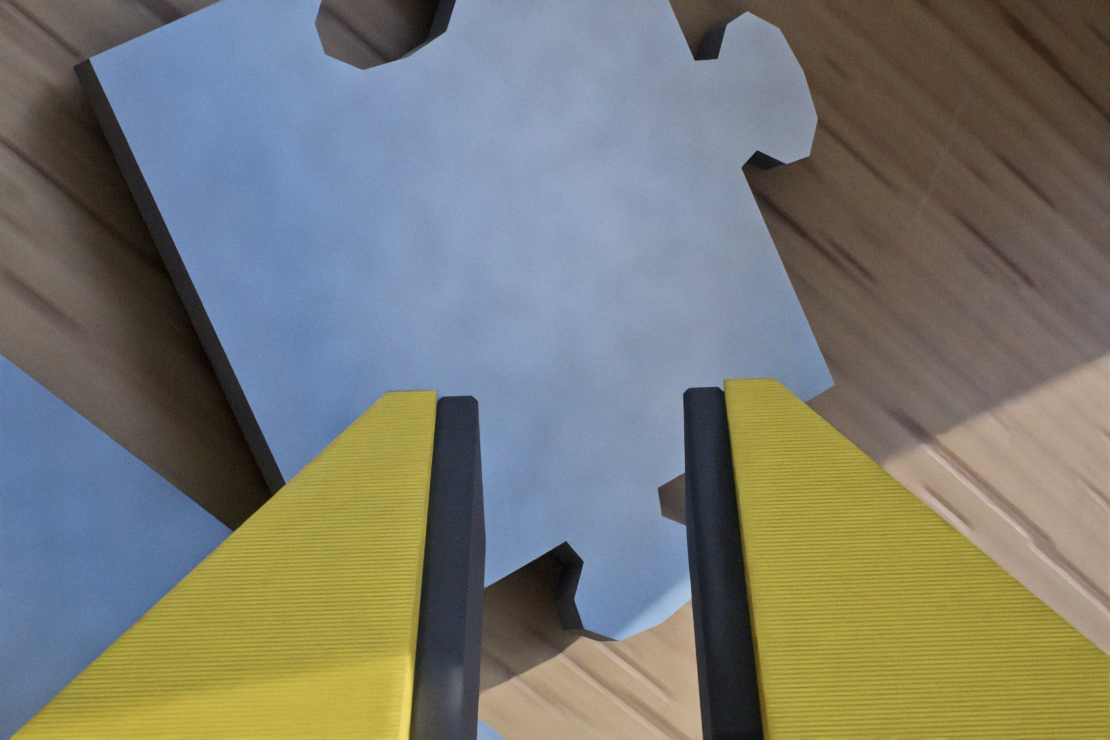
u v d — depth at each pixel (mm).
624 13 179
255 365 165
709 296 180
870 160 190
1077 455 196
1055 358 196
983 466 193
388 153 170
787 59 184
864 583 125
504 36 174
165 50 164
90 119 166
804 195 187
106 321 166
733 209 181
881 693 116
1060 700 115
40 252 164
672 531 177
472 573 135
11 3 164
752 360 181
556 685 178
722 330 180
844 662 118
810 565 127
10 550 160
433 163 171
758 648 120
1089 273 198
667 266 178
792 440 139
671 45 180
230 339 164
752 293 181
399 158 170
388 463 139
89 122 166
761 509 132
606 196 177
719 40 182
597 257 176
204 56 165
